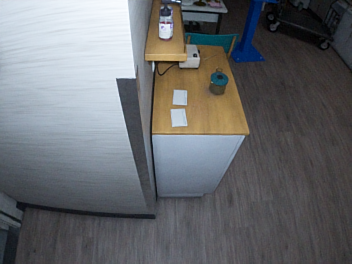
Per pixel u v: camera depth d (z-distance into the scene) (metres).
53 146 0.618
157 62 0.892
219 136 0.850
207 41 1.308
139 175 0.781
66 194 1.008
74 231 1.279
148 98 0.749
